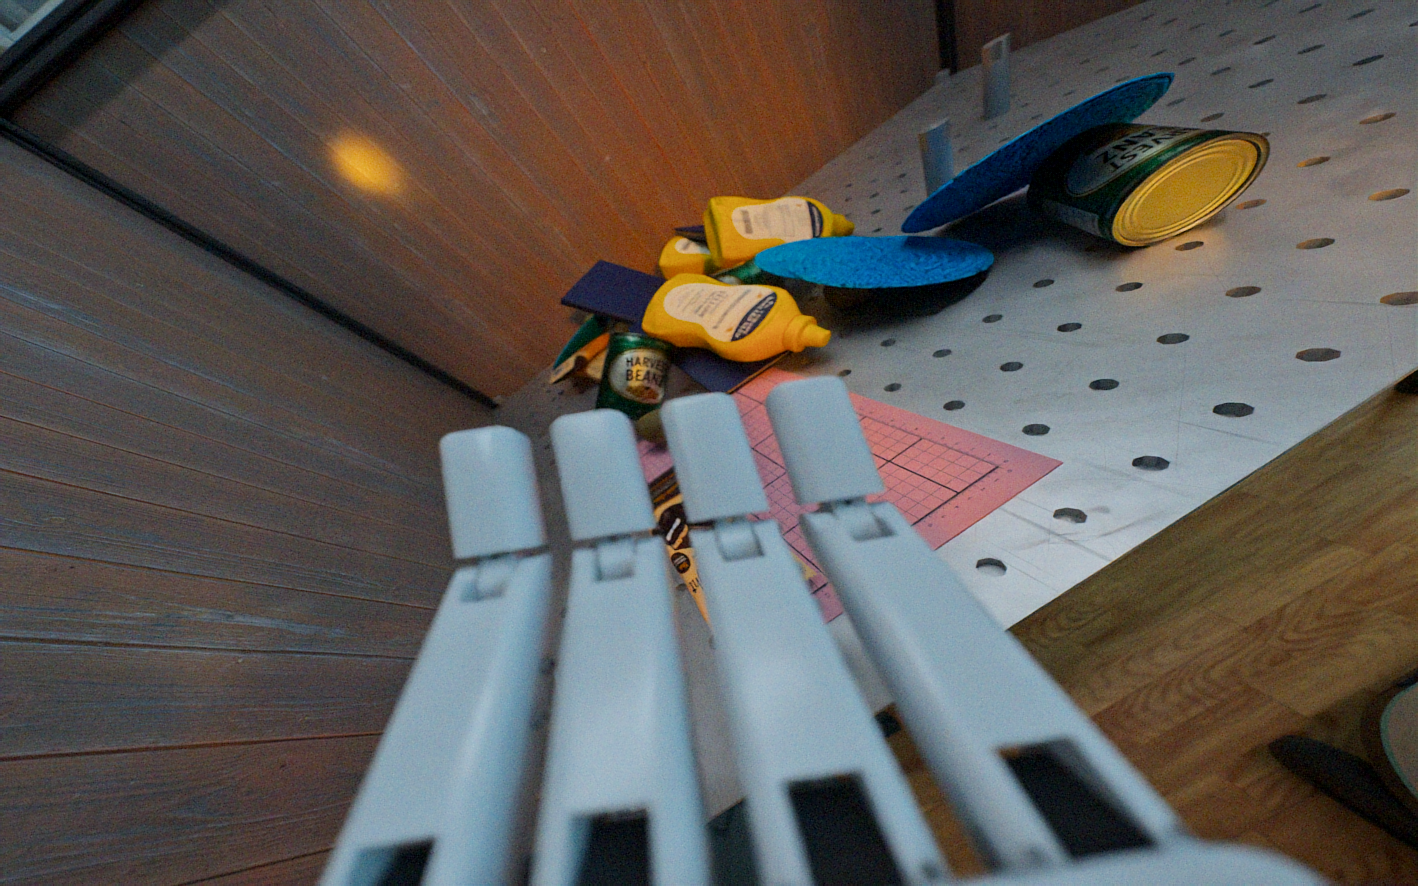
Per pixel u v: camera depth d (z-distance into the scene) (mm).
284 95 467
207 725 147
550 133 581
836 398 67
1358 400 172
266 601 198
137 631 156
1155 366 223
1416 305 184
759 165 721
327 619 212
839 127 735
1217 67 370
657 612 53
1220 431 189
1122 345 241
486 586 63
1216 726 543
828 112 711
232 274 501
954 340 310
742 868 683
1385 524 585
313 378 418
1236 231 252
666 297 400
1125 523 184
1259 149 229
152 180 468
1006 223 382
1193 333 225
